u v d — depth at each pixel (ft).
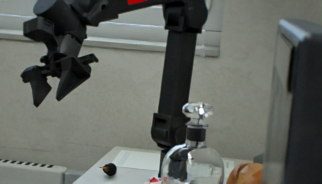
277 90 2.951
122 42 7.330
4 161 7.539
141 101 7.392
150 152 7.089
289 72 2.198
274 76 3.365
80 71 4.957
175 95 5.784
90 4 5.175
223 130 7.275
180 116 5.848
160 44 7.415
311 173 2.066
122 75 7.391
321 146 2.050
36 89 4.995
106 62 7.403
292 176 2.079
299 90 2.043
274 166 2.613
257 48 7.093
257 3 7.030
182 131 5.821
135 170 6.332
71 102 7.537
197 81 7.253
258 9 7.037
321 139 2.048
